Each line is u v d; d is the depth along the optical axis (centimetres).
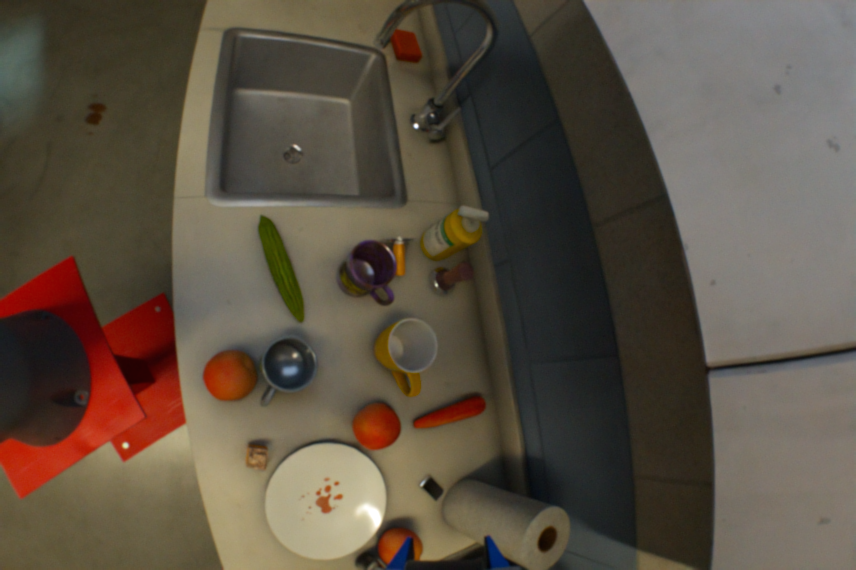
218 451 48.3
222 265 54.4
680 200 15.0
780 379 11.3
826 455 9.1
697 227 14.5
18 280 86.6
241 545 46.0
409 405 66.2
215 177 55.8
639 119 16.4
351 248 66.7
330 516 54.0
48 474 37.1
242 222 57.3
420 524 61.9
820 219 9.5
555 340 62.9
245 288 55.7
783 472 10.7
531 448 69.2
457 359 73.4
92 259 105.8
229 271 54.8
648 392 47.4
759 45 10.0
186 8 137.6
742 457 12.5
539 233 64.4
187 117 54.4
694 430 40.9
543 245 63.8
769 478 11.2
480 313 78.0
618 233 50.5
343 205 67.4
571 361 60.0
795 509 9.8
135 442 102.1
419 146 79.6
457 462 68.6
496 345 74.2
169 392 113.2
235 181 75.2
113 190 113.3
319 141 87.9
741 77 11.2
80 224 104.3
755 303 12.3
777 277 11.4
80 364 43.2
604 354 54.1
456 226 64.0
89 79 108.7
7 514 64.0
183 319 49.7
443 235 66.7
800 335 10.6
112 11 114.5
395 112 78.3
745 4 9.8
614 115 48.1
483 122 74.5
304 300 60.5
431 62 86.4
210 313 52.1
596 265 54.5
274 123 82.4
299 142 85.1
